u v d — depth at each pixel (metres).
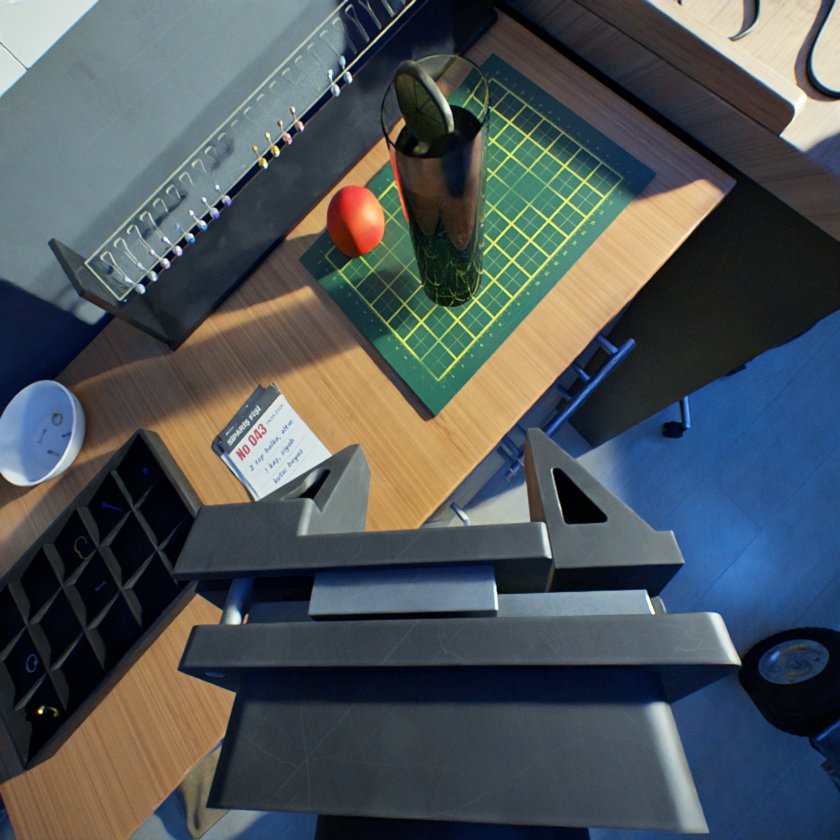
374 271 0.382
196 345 0.402
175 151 0.384
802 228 0.364
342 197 0.341
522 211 0.368
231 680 0.081
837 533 1.038
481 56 0.414
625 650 0.062
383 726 0.065
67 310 0.410
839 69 0.327
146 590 0.354
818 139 0.319
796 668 0.887
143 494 0.374
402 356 0.360
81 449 0.401
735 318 0.485
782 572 1.042
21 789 0.343
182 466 0.378
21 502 0.400
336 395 0.366
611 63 0.394
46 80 0.295
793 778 0.957
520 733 0.061
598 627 0.065
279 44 0.387
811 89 0.328
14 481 0.376
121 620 0.353
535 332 0.347
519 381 0.341
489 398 0.342
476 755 0.060
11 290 0.364
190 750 0.326
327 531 0.100
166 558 0.348
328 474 0.121
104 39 0.302
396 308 0.370
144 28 0.313
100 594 0.361
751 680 0.920
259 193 0.417
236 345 0.394
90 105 0.320
